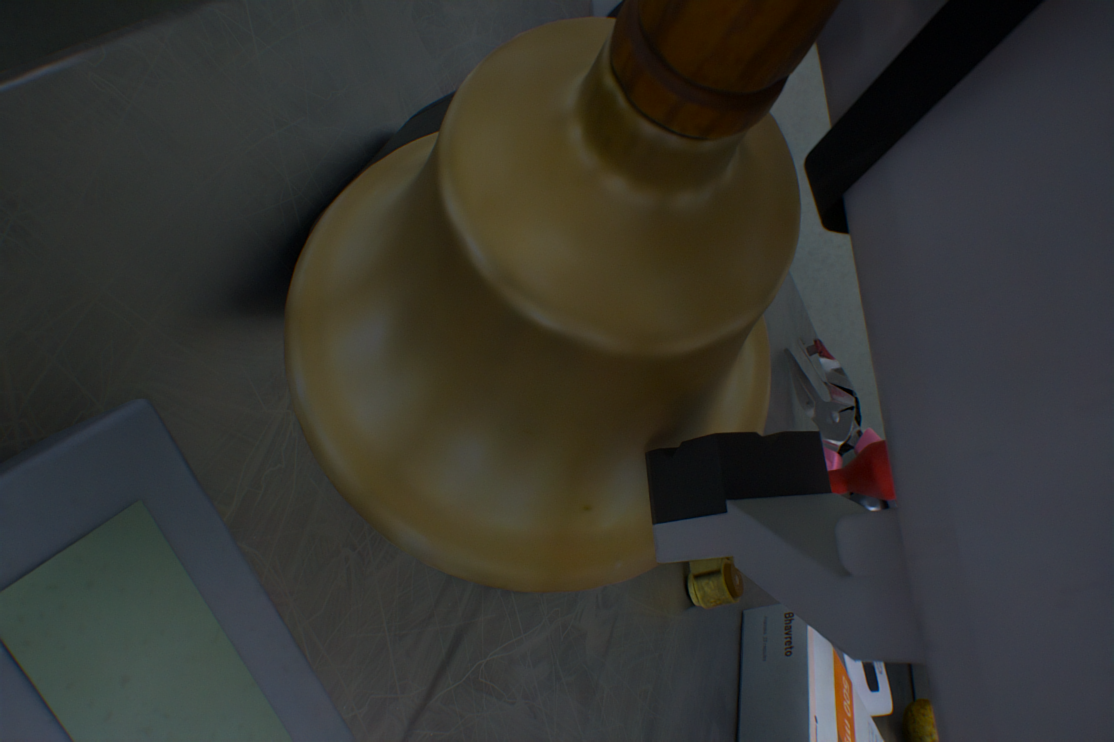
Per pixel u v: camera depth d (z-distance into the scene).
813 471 0.113
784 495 0.110
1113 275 0.059
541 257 0.094
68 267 0.154
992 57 0.067
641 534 0.135
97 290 0.158
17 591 0.114
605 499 0.128
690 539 0.110
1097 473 0.060
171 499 0.132
